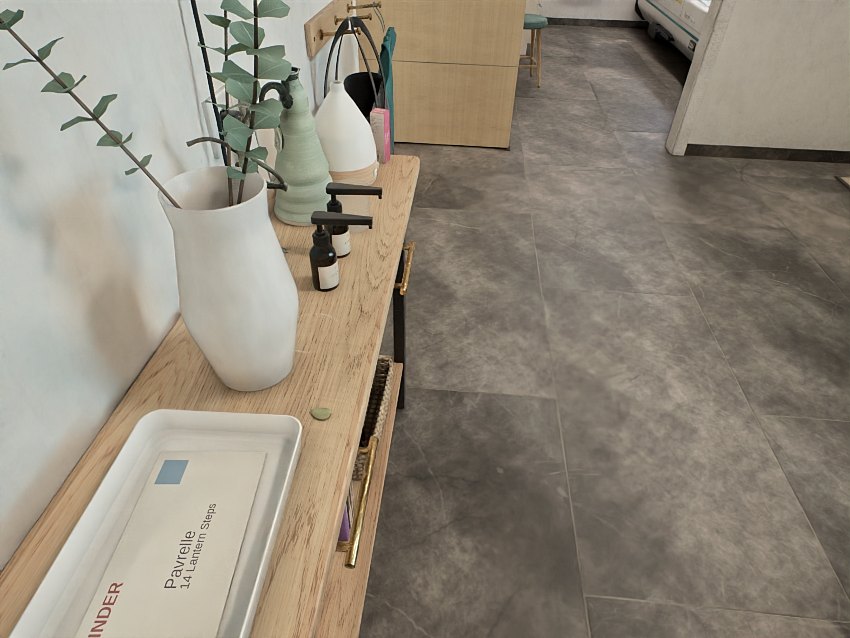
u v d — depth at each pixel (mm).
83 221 566
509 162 3100
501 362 1823
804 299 2146
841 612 1230
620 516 1395
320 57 1408
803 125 3093
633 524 1379
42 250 514
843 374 1824
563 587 1252
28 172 492
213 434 590
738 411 1683
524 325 1977
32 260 503
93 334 594
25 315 499
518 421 1627
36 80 494
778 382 1786
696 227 2571
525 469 1497
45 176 512
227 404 630
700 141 3190
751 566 1304
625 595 1242
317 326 742
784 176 3040
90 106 566
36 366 517
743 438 1602
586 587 1254
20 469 507
